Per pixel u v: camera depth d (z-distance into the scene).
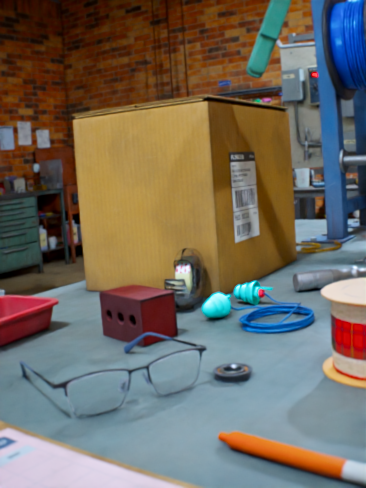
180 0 6.702
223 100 0.863
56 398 0.499
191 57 6.741
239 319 0.683
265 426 0.419
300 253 1.189
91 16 7.399
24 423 0.447
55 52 7.590
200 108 0.813
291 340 0.622
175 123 0.835
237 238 0.885
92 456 0.380
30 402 0.491
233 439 0.382
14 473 0.357
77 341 0.672
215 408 0.460
